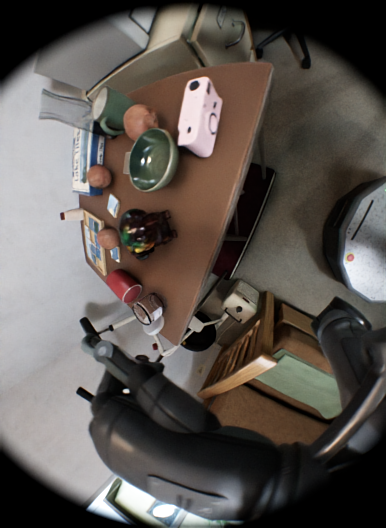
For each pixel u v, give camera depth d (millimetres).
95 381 757
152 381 73
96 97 156
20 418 307
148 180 247
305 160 491
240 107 132
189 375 1006
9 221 323
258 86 103
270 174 619
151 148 215
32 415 368
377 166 275
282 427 452
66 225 567
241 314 760
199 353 1213
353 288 386
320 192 510
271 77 89
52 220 493
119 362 86
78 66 127
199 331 956
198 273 288
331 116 309
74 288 760
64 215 463
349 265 379
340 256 397
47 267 556
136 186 231
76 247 671
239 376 503
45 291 583
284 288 800
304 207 588
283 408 540
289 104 393
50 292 614
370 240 301
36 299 543
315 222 579
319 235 587
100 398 59
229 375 552
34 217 413
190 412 56
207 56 136
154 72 188
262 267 845
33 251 463
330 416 381
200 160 200
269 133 528
